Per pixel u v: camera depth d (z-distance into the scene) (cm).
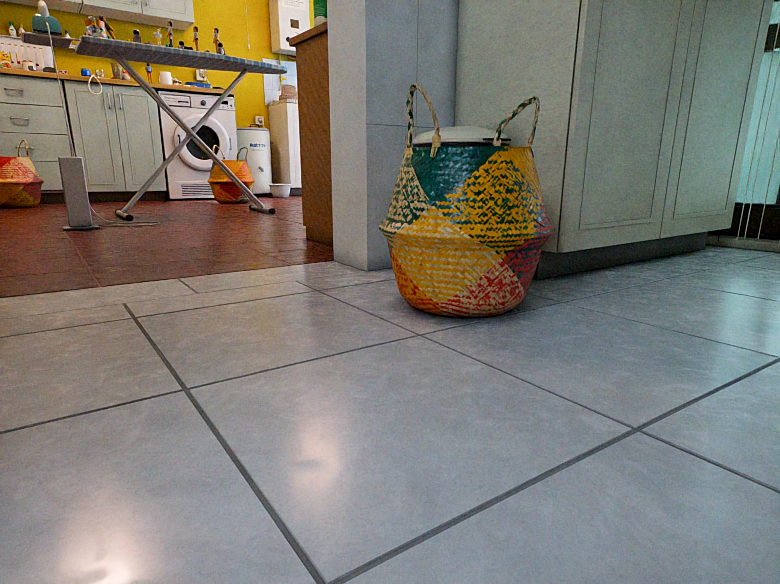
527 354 81.2
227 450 54.1
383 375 72.9
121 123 392.6
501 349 83.4
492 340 87.7
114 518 43.7
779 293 120.7
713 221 167.9
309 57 186.2
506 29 131.5
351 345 85.0
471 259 91.7
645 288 125.2
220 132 431.8
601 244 135.2
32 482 48.7
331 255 170.4
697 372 74.6
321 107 184.1
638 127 133.6
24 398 66.0
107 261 158.2
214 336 89.4
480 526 42.6
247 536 41.4
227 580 37.2
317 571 38.1
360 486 47.8
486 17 136.4
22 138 361.5
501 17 132.3
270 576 37.5
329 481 48.5
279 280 133.0
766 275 140.2
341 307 107.8
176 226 248.5
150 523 43.0
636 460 52.3
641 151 136.7
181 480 48.8
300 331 92.2
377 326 95.1
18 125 358.9
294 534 41.7
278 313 103.4
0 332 91.6
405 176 97.4
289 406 63.5
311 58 185.1
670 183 148.2
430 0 138.7
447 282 94.5
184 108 415.4
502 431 57.7
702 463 52.0
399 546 40.4
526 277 98.6
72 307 107.5
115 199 406.6
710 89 149.5
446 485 48.0
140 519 43.5
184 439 55.9
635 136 133.7
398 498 46.1
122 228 239.2
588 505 45.4
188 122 416.2
